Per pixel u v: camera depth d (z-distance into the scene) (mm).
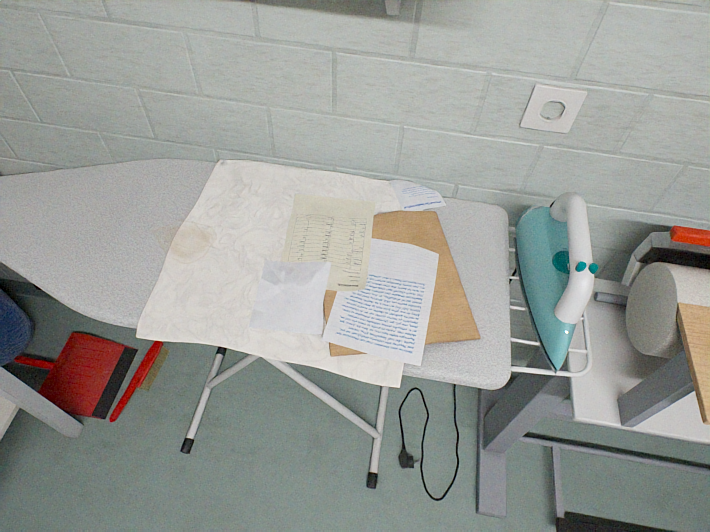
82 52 855
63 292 749
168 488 1395
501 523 1378
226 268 787
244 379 1593
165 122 957
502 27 700
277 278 777
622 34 680
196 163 924
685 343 709
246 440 1481
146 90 901
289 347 709
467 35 718
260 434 1493
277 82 839
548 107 792
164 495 1385
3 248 793
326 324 717
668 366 741
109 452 1445
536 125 813
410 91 810
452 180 955
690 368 689
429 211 870
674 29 664
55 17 807
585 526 1319
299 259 796
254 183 898
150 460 1437
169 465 1431
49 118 1001
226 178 901
